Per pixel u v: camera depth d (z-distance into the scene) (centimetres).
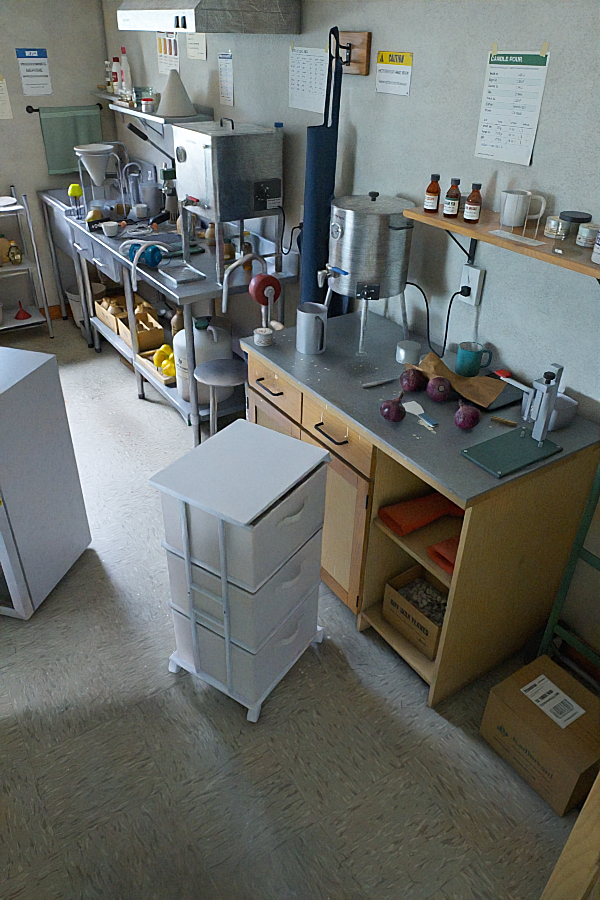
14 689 212.1
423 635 210.6
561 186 180.9
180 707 207.8
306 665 222.5
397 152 229.3
